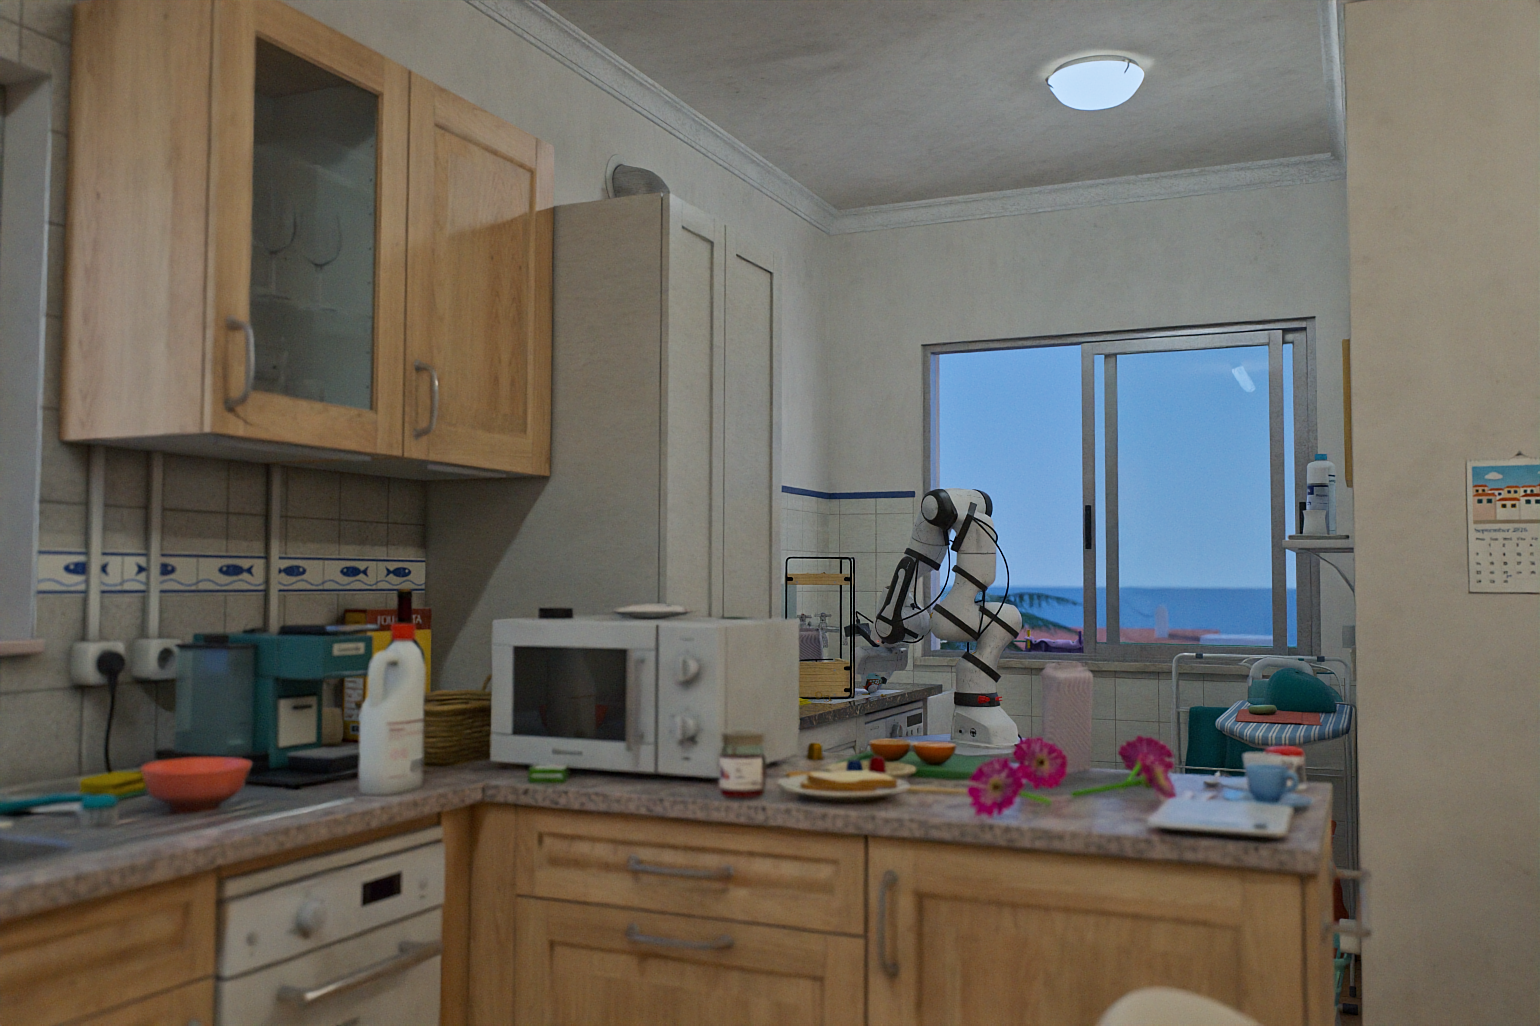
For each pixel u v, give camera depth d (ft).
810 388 16.957
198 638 7.504
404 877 6.701
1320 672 13.606
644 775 7.493
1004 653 16.490
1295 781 6.393
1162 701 15.587
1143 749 7.310
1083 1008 5.905
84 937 5.124
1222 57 12.260
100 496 7.348
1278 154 15.027
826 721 11.542
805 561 16.673
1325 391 15.040
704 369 9.736
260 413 7.020
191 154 6.860
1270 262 15.347
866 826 6.292
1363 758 10.187
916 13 11.342
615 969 6.885
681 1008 6.710
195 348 6.782
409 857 6.739
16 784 6.910
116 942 5.230
